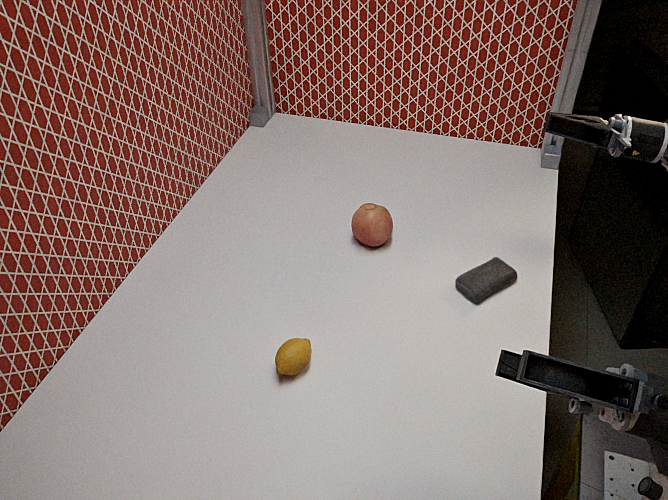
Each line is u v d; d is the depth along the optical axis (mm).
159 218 1117
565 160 2641
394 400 843
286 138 1385
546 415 1677
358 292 1005
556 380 477
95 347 928
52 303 874
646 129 794
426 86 1313
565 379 475
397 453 782
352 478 758
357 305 983
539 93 1247
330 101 1412
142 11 953
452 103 1321
